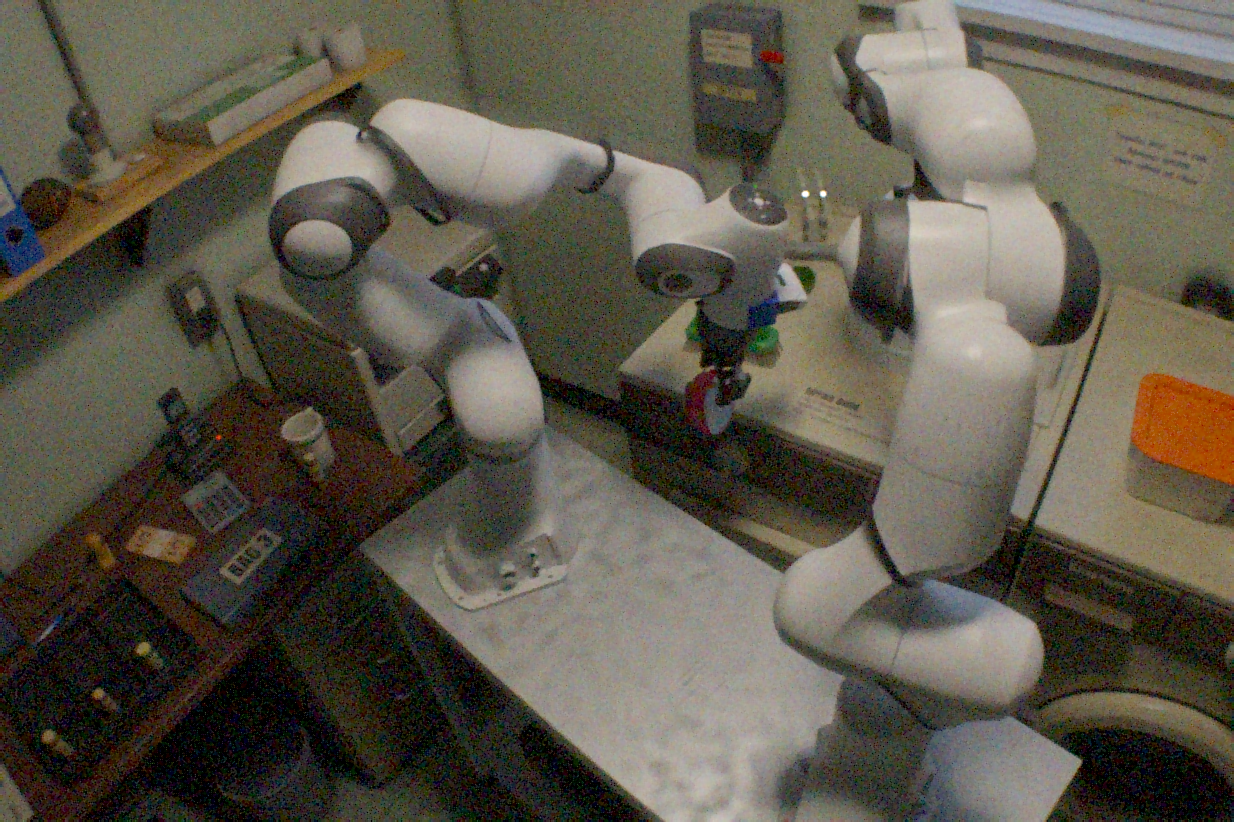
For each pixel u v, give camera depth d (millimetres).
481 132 837
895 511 670
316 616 1573
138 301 1660
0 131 1292
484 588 1257
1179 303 1461
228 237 1797
